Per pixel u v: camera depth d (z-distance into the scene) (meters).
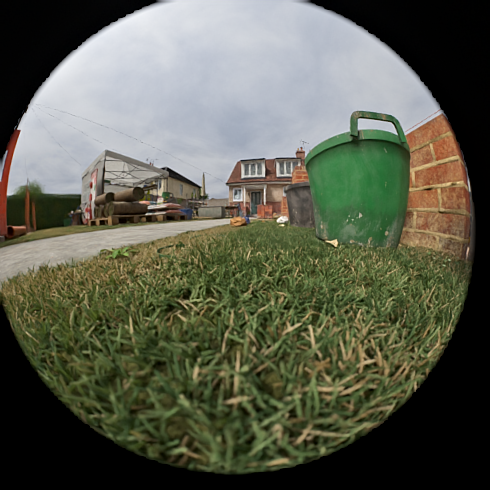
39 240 0.260
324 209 0.327
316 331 0.059
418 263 0.086
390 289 0.066
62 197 2.473
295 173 1.675
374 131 0.141
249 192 10.422
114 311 0.065
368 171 0.187
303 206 0.713
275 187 9.807
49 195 1.868
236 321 0.072
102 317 0.053
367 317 0.055
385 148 0.141
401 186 0.148
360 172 0.202
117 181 4.953
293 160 9.353
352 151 0.200
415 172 0.156
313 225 0.701
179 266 0.160
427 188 0.118
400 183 0.146
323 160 0.280
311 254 0.194
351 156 0.207
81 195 3.231
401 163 0.130
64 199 2.605
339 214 0.277
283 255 0.212
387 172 0.157
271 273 0.150
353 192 0.230
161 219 2.134
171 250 0.228
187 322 0.069
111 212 1.336
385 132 0.125
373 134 0.146
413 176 0.170
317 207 0.363
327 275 0.133
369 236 0.220
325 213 0.325
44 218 1.788
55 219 2.282
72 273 0.093
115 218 1.261
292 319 0.065
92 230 0.731
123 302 0.075
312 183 0.368
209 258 0.187
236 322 0.072
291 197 0.781
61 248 0.205
